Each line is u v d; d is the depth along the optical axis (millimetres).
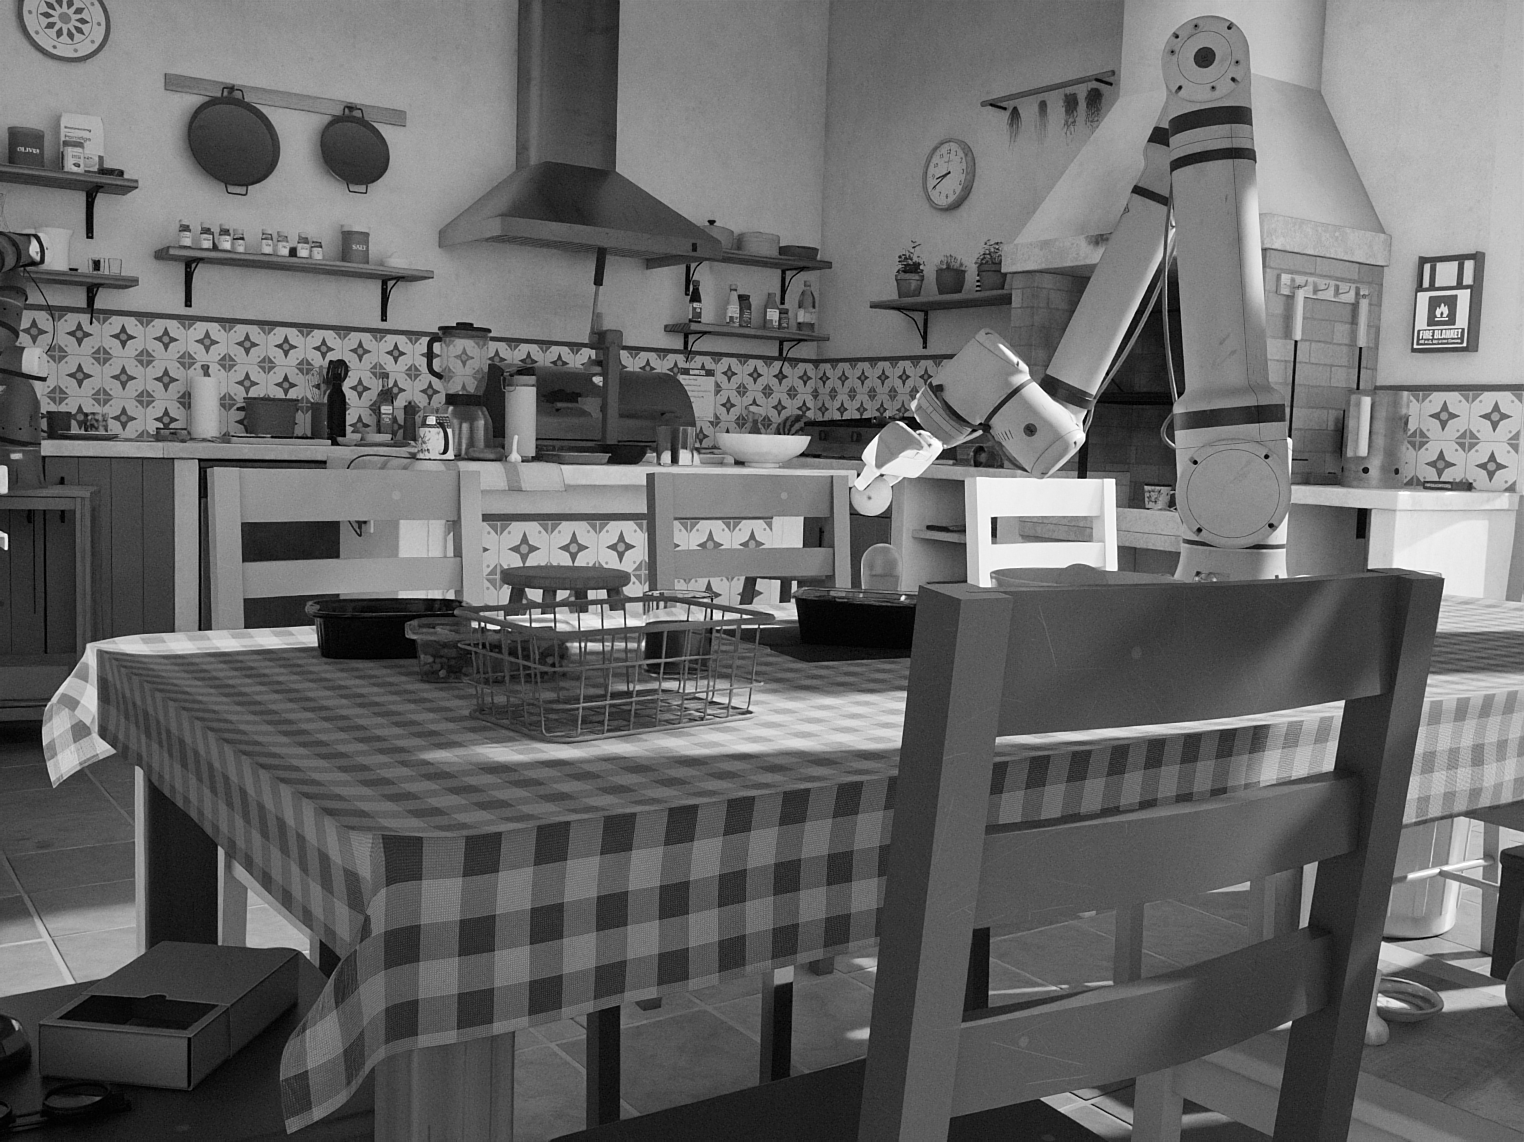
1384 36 4668
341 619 1636
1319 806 920
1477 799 1640
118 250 5348
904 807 757
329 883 979
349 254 5677
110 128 5296
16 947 2775
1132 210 2257
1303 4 4767
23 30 5084
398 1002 928
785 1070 2202
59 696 1633
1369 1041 1397
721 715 1406
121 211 5342
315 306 5776
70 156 5046
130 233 5366
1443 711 1577
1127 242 2256
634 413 5960
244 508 2070
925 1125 775
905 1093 762
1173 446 2260
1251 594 827
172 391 5488
